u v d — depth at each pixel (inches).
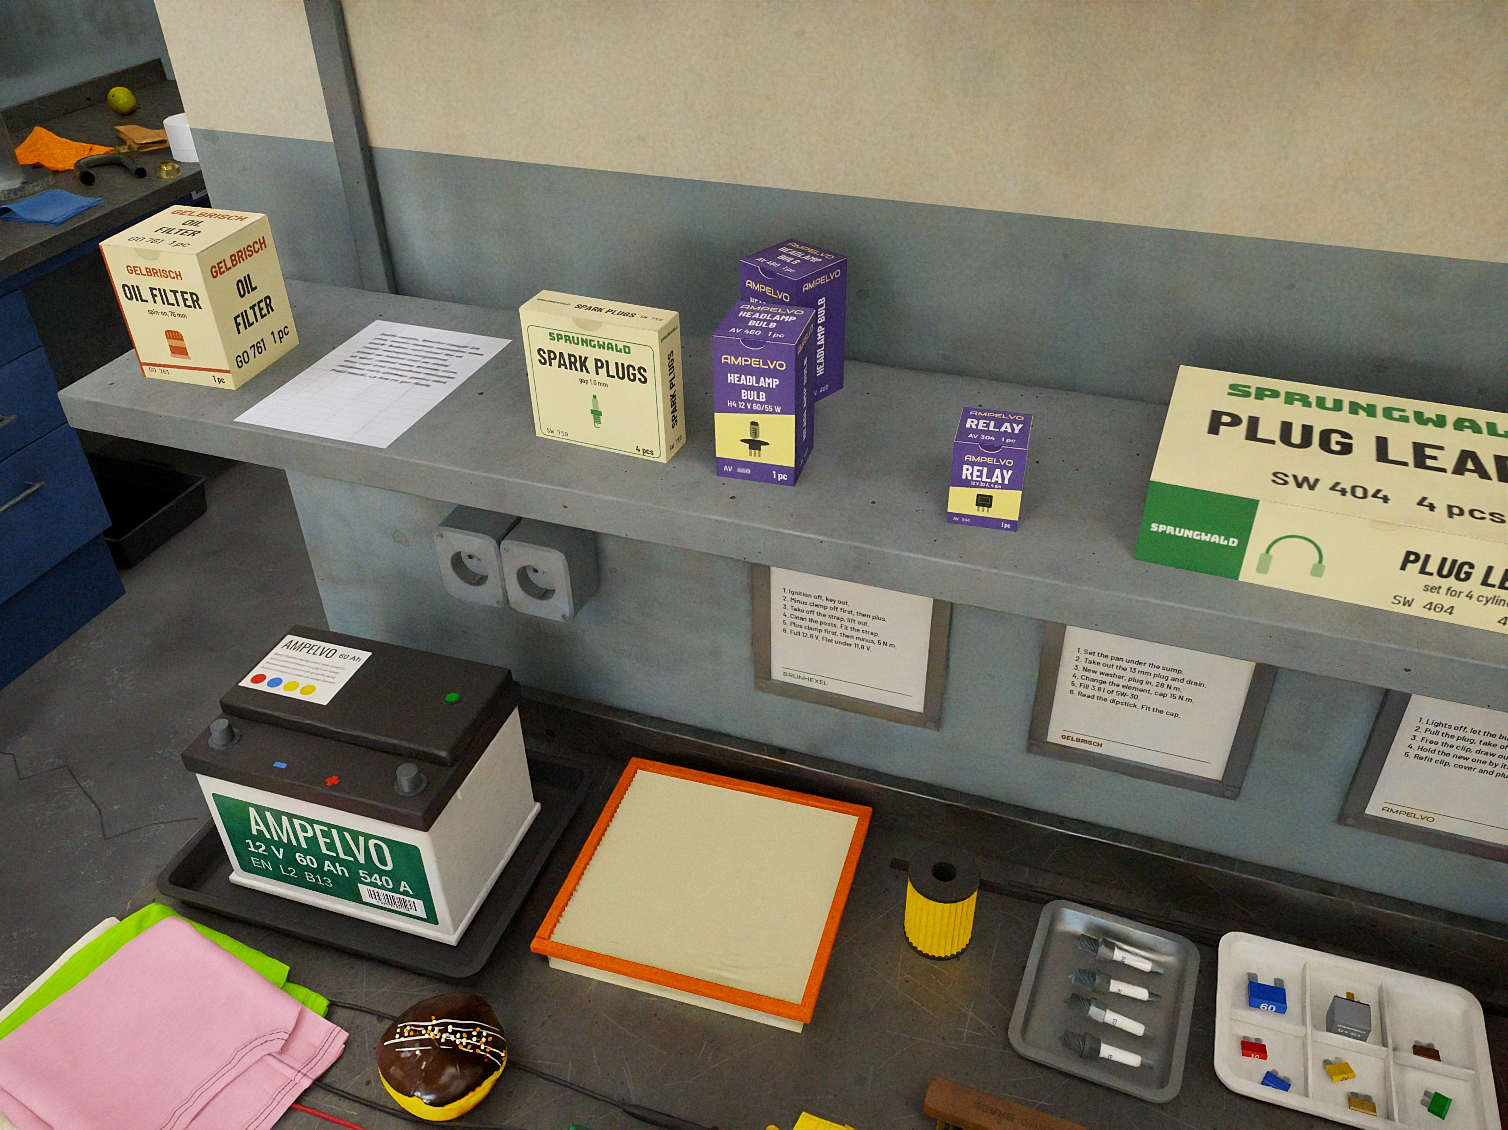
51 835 93.80
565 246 38.47
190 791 97.32
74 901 88.58
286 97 38.99
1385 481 26.36
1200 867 42.67
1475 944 40.36
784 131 33.92
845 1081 38.75
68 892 89.26
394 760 41.07
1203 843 43.05
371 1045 40.10
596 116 35.63
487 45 35.58
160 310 34.71
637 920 42.37
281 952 43.14
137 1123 37.23
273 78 38.76
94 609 115.85
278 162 40.53
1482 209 29.03
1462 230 29.43
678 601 45.36
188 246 33.65
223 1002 40.49
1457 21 27.15
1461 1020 39.85
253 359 36.13
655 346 29.86
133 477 132.60
